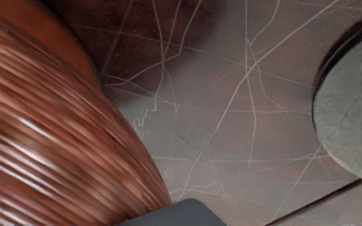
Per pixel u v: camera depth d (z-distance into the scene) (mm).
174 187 145
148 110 122
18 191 56
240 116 119
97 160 68
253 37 100
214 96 115
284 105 114
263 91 111
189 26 101
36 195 58
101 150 69
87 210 62
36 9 99
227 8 96
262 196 143
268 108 115
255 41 101
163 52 107
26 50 71
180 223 65
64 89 70
